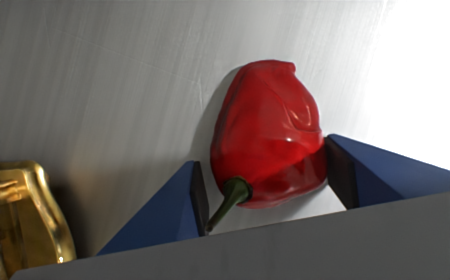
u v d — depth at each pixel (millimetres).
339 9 164
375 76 164
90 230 178
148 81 173
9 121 179
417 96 163
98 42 174
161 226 104
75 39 175
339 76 165
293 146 145
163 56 171
